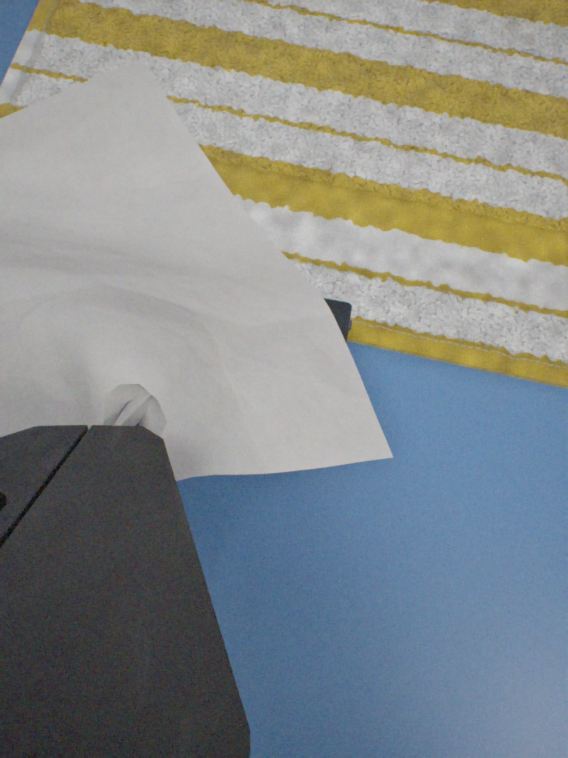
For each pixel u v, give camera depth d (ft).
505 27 0.791
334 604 0.582
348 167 0.717
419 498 0.615
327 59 0.765
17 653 0.164
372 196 0.706
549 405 0.650
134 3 0.782
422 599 0.586
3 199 0.641
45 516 0.230
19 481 0.256
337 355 0.523
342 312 0.573
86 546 0.212
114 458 0.278
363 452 0.460
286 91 0.747
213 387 0.381
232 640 0.569
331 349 0.524
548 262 0.687
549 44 0.784
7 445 0.290
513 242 0.694
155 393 0.333
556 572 0.598
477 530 0.607
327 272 0.674
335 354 0.522
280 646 0.569
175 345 0.375
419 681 0.564
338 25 0.782
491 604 0.587
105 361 0.333
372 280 0.673
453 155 0.727
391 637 0.575
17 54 0.750
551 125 0.745
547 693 0.564
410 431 0.636
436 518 0.610
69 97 0.730
